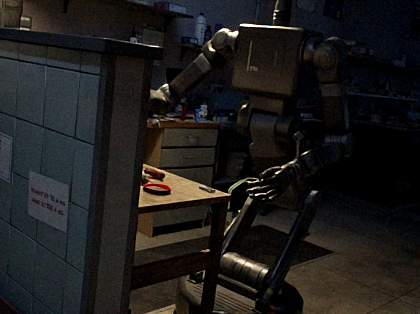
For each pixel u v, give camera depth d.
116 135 1.127
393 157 4.980
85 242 1.170
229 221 3.030
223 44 1.957
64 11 3.129
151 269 1.370
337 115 1.792
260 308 1.918
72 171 1.194
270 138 1.934
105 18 3.349
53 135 1.245
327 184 5.549
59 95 1.213
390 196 5.023
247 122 1.969
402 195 5.272
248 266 2.051
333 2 5.141
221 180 3.765
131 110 1.141
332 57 1.701
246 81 1.903
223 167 3.980
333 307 2.612
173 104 2.031
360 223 4.289
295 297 2.070
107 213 1.160
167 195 1.420
